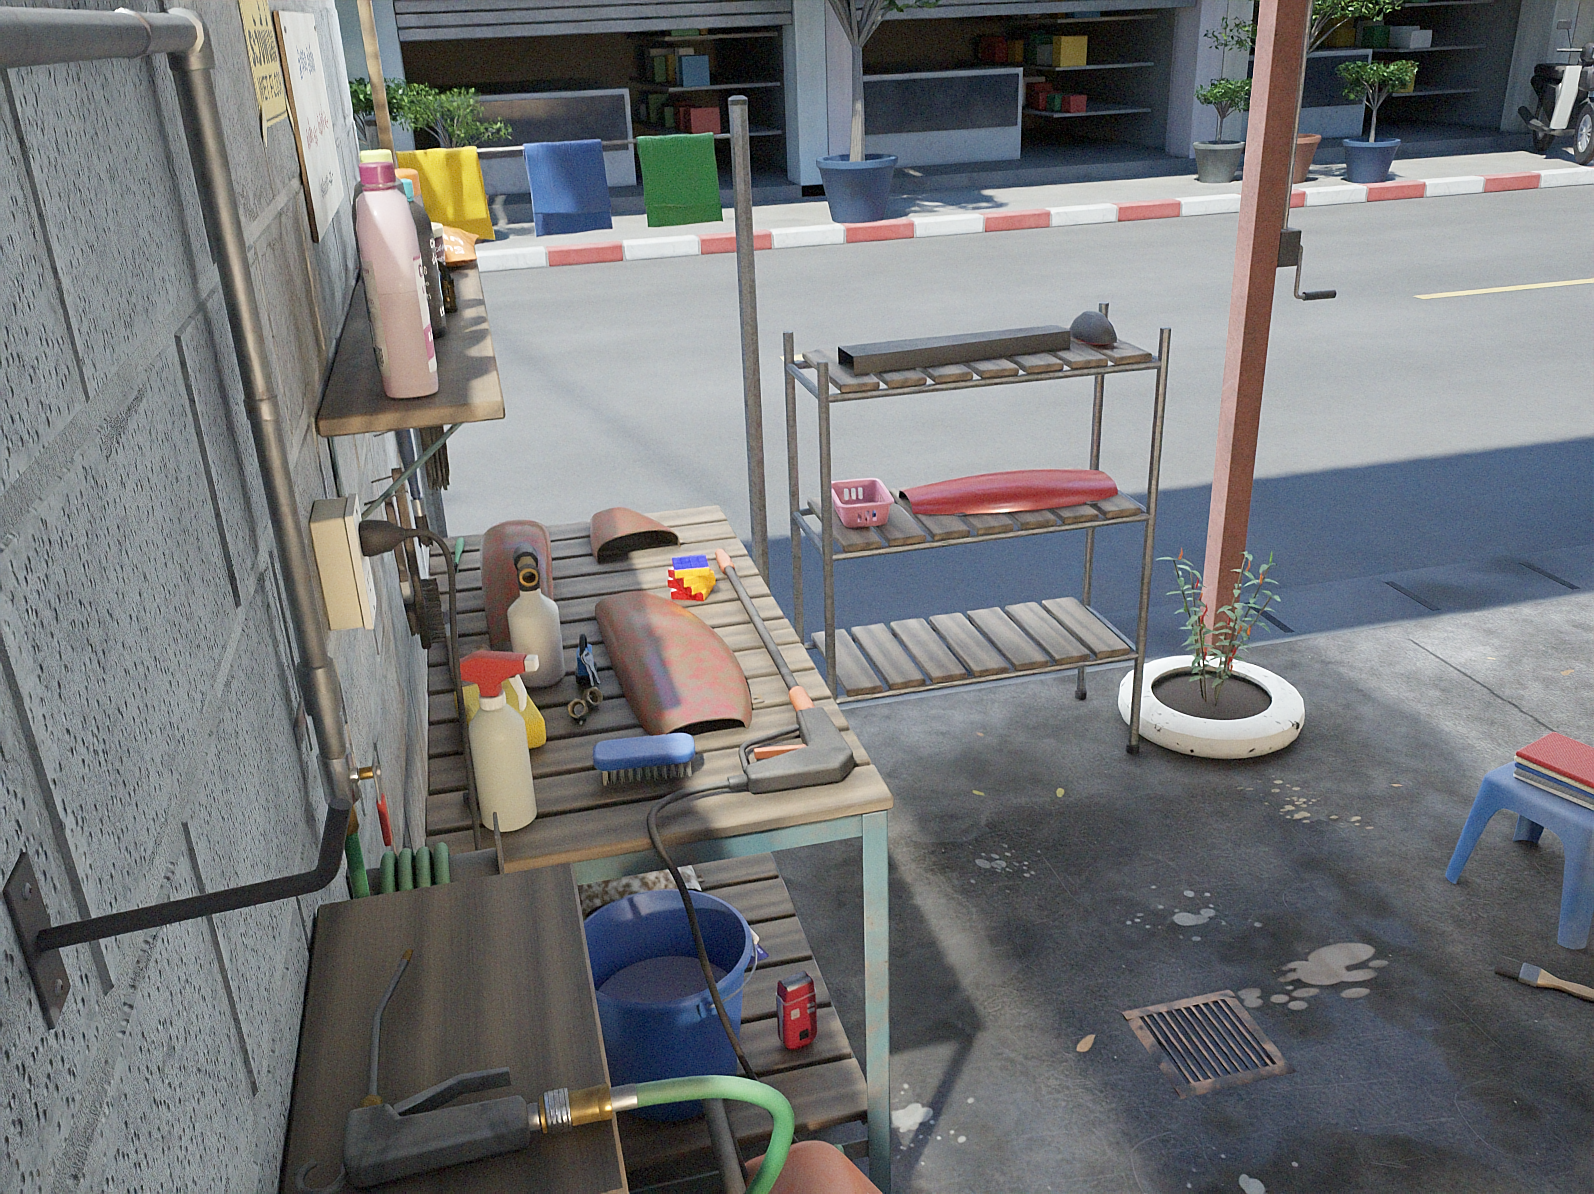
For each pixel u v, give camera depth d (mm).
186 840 689
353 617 1314
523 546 2069
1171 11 13481
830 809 1740
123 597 628
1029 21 13977
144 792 616
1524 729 3359
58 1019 471
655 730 1912
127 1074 539
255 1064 763
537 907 1011
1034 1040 2421
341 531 1278
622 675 2065
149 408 727
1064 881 2854
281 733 985
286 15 1593
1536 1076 2296
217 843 745
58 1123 463
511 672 1640
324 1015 909
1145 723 3345
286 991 875
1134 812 3085
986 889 2839
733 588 2412
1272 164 3181
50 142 610
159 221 813
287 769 989
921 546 2959
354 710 1420
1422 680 3616
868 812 1760
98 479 615
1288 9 3043
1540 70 13329
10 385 517
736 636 2226
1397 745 3312
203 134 874
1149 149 14068
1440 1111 2233
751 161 14510
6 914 443
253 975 788
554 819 1737
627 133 12693
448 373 1571
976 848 2978
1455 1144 2168
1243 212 3271
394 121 10411
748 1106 2037
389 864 1249
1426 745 3307
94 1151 492
